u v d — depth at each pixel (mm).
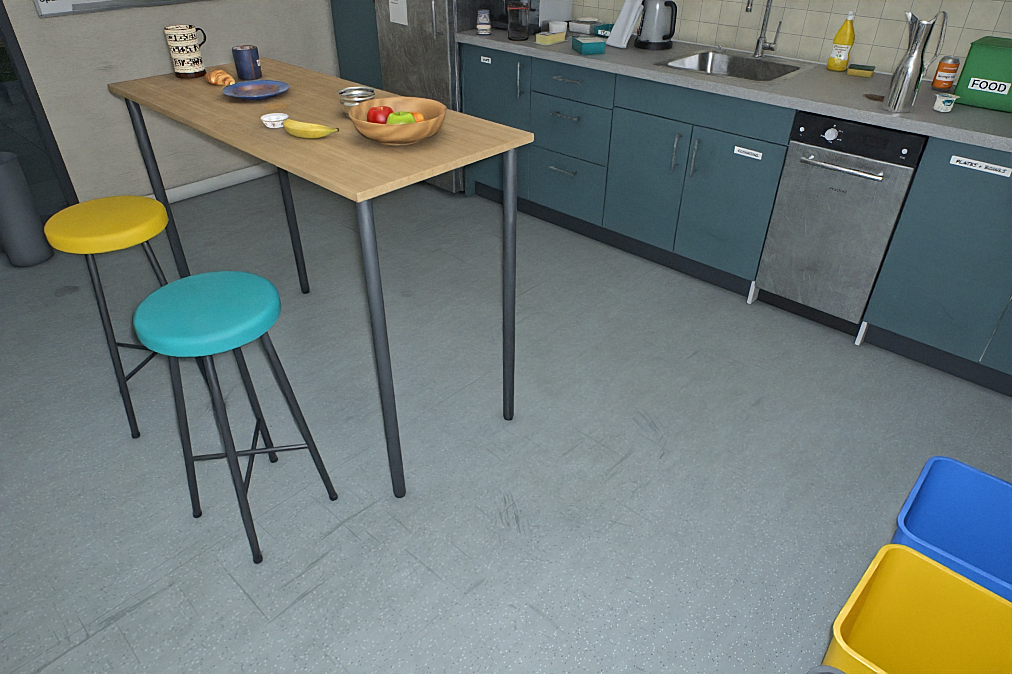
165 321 1523
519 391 2464
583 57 2983
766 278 2847
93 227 1933
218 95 2078
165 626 1679
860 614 1253
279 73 2321
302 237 3522
